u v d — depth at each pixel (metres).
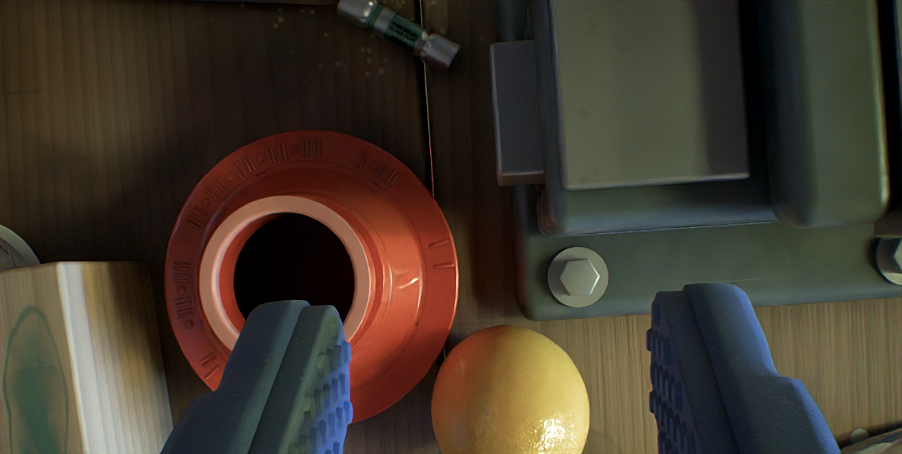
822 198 0.260
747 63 0.286
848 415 0.394
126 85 0.414
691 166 0.281
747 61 0.286
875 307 0.391
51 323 0.328
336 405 0.118
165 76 0.413
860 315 0.392
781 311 0.395
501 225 0.403
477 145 0.403
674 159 0.281
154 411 0.397
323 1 0.392
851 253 0.374
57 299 0.328
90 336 0.344
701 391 0.093
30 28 0.417
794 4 0.260
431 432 0.408
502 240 0.403
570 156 0.283
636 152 0.282
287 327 0.111
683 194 0.289
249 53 0.409
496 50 0.314
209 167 0.413
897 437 0.385
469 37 0.402
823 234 0.375
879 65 0.259
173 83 0.413
